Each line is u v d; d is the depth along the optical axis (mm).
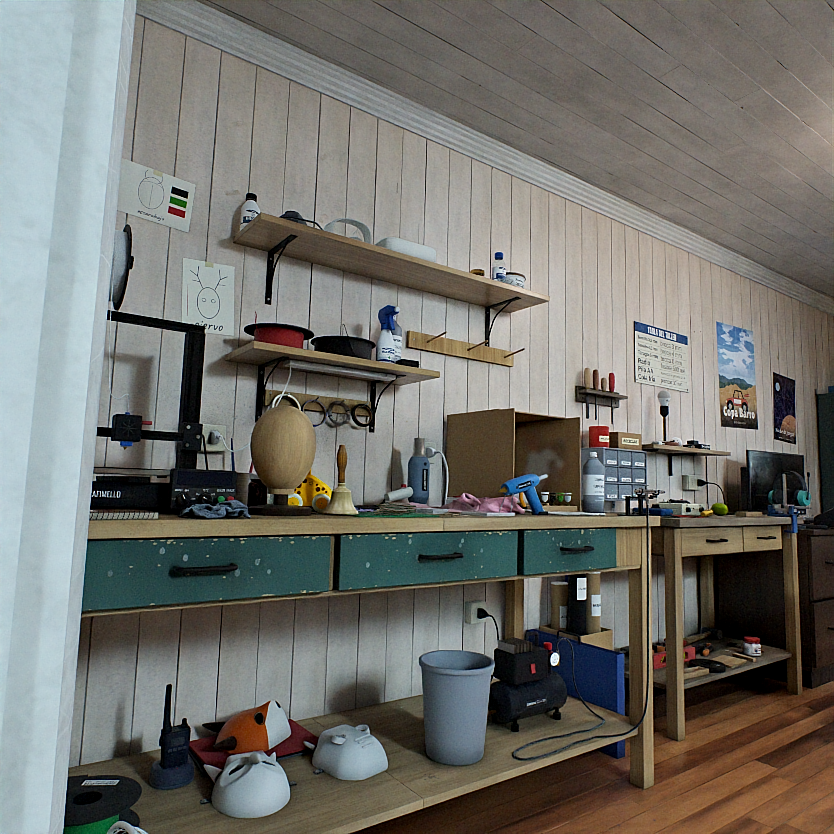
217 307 1804
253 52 1914
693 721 2364
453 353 2293
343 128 2110
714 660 2507
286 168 1972
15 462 93
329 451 1983
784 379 3886
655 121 2312
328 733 1572
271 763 1415
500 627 2347
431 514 1582
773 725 2341
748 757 2047
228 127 1868
